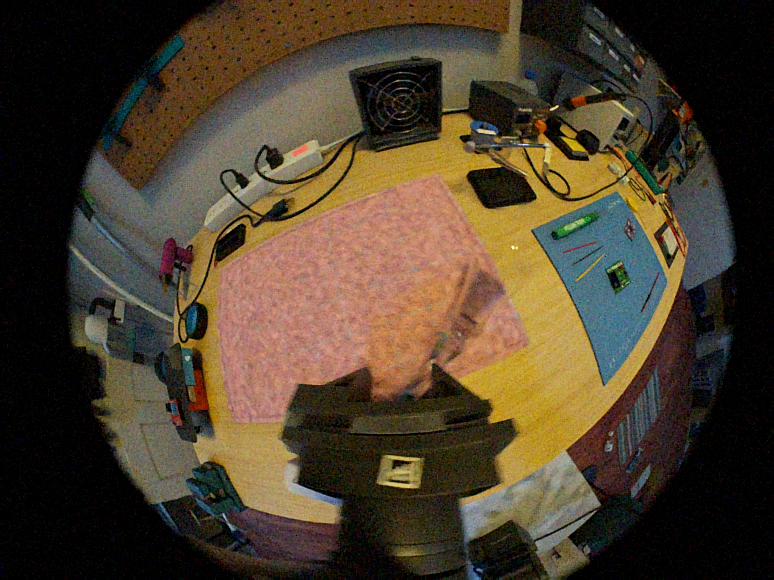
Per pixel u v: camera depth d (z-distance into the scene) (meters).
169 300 0.427
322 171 0.289
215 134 0.186
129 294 0.193
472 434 0.058
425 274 0.205
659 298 0.141
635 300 0.155
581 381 0.145
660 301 0.141
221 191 0.294
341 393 0.083
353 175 0.278
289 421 0.121
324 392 0.083
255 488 0.128
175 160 0.160
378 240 0.225
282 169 0.273
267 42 0.095
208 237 0.297
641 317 0.144
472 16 0.111
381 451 0.056
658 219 0.187
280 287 0.221
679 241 0.153
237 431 0.163
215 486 0.094
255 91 0.166
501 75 0.258
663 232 0.172
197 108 0.111
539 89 0.287
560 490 0.139
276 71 0.154
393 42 0.174
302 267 0.226
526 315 0.182
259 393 0.178
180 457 0.251
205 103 0.115
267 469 0.143
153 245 0.243
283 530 0.474
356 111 0.294
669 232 0.160
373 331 0.191
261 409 0.171
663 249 0.162
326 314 0.203
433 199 0.237
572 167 0.248
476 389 0.165
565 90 0.229
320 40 0.126
